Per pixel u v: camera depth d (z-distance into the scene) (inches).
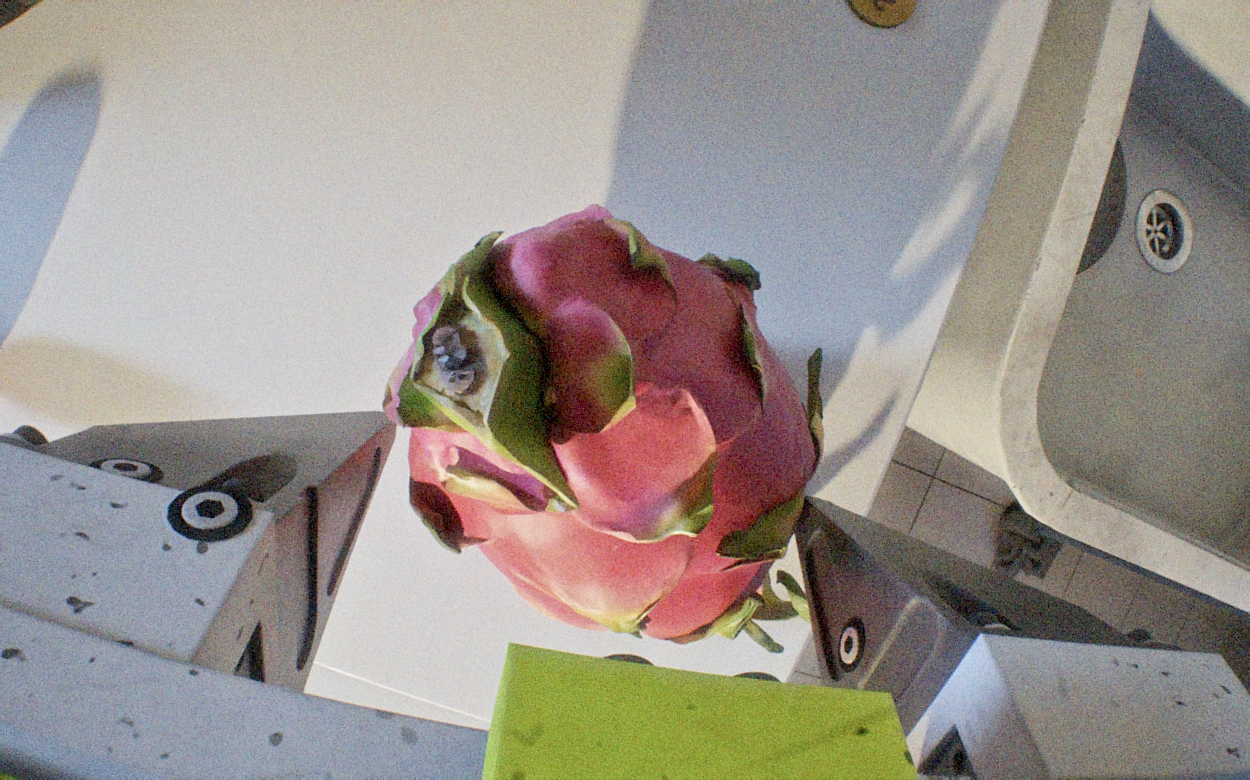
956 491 49.92
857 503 8.29
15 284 6.73
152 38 6.64
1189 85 20.50
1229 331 24.90
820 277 7.91
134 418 7.10
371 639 7.72
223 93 6.84
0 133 6.49
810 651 49.82
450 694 7.91
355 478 4.21
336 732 1.98
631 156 7.49
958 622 3.36
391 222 7.25
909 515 49.60
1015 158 15.38
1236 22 16.77
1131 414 24.54
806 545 5.30
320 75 6.96
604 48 7.32
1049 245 12.53
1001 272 14.48
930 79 7.82
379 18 6.97
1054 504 13.19
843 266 7.94
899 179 7.91
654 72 7.42
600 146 7.44
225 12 6.73
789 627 8.36
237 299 7.12
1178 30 18.46
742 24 7.47
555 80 7.29
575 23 7.25
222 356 7.16
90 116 6.64
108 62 6.60
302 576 3.47
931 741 3.23
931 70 7.81
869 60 7.70
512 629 7.92
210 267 7.04
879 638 3.97
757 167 7.68
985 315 14.56
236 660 2.52
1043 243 12.56
